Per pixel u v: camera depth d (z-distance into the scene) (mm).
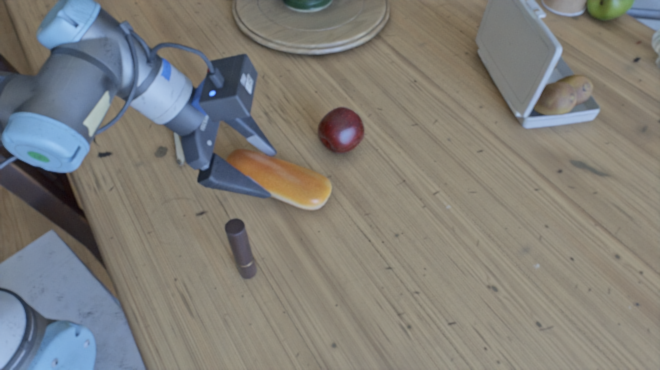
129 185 640
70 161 390
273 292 547
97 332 577
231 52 827
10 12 891
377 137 705
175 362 496
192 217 610
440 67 812
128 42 437
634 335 523
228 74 476
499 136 711
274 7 872
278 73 794
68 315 590
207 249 581
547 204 634
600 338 521
